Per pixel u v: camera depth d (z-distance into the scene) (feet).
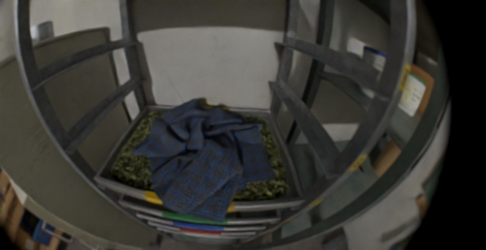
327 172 0.479
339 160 0.478
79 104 0.965
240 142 1.133
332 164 0.510
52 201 0.484
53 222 0.423
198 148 0.966
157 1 1.076
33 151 0.438
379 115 0.274
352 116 1.581
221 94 1.589
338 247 1.479
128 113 1.856
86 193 0.915
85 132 0.702
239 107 1.663
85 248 1.606
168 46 1.330
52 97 0.653
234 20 1.154
